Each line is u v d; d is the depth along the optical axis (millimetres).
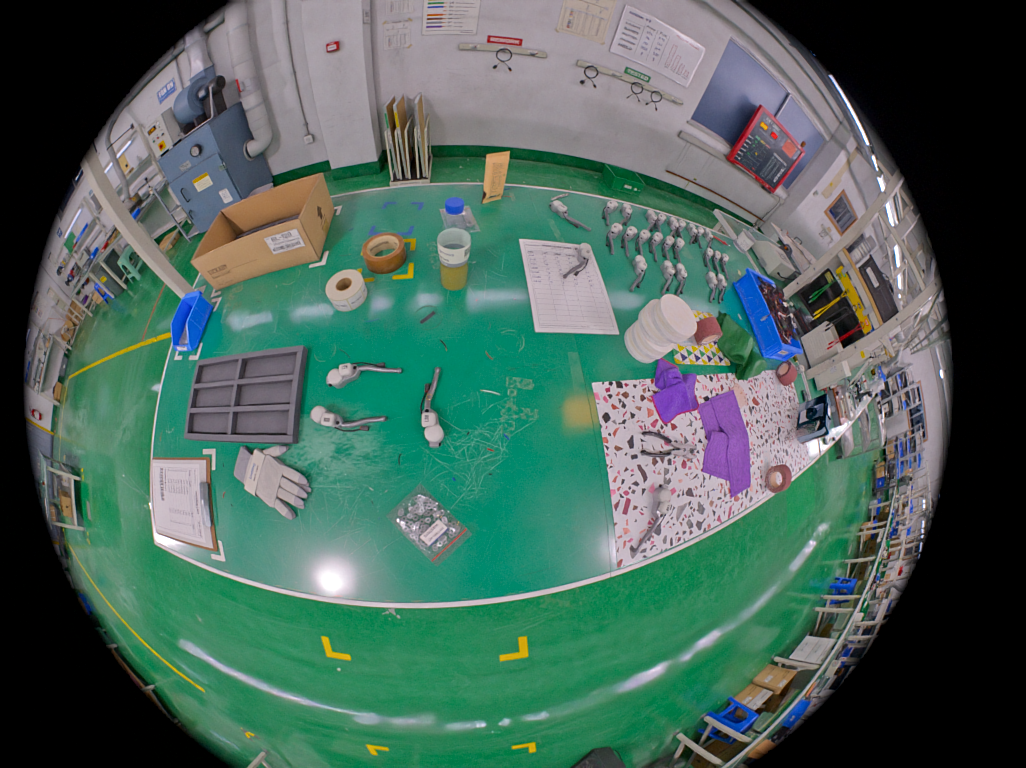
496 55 1135
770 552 1161
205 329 524
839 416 625
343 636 881
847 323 596
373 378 533
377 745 544
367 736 575
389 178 1974
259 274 589
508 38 995
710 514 494
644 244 776
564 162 2284
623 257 733
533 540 459
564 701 816
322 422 459
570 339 608
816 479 1408
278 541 397
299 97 1128
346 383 523
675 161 2055
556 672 903
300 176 1949
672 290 715
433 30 870
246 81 612
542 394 557
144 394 1079
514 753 607
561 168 2287
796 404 649
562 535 466
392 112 1425
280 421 472
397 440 498
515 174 2130
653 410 569
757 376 655
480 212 732
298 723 489
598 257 716
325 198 610
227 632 690
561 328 613
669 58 867
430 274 632
